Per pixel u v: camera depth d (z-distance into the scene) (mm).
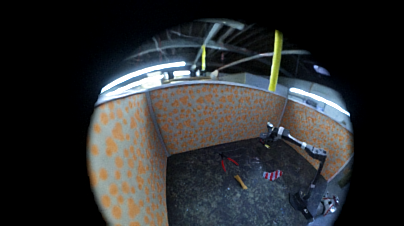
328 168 550
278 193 543
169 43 2300
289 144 1072
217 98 647
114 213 95
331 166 512
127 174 206
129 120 248
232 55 5280
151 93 420
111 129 146
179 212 433
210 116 732
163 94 466
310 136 739
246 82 5987
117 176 154
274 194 540
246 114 856
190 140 807
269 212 444
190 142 821
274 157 853
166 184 568
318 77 3084
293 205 446
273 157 853
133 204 186
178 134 718
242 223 406
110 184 118
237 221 416
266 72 8531
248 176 669
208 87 562
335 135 434
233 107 753
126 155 219
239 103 745
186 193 537
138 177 270
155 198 356
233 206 489
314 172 675
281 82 7940
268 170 717
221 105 701
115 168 152
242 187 583
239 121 883
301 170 708
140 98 330
